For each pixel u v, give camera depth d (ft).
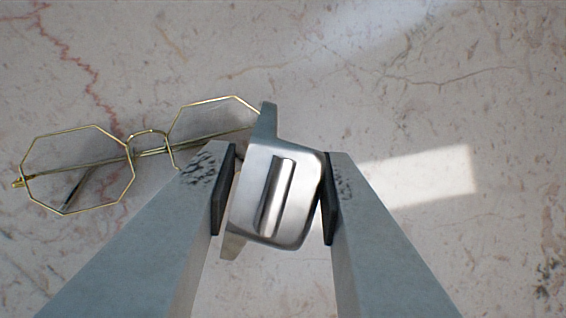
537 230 0.808
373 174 0.772
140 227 0.267
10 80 0.701
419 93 0.784
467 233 0.791
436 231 0.784
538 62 0.812
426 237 0.782
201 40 0.738
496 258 0.798
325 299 0.759
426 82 0.785
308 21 0.761
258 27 0.750
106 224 0.716
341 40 0.767
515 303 0.801
